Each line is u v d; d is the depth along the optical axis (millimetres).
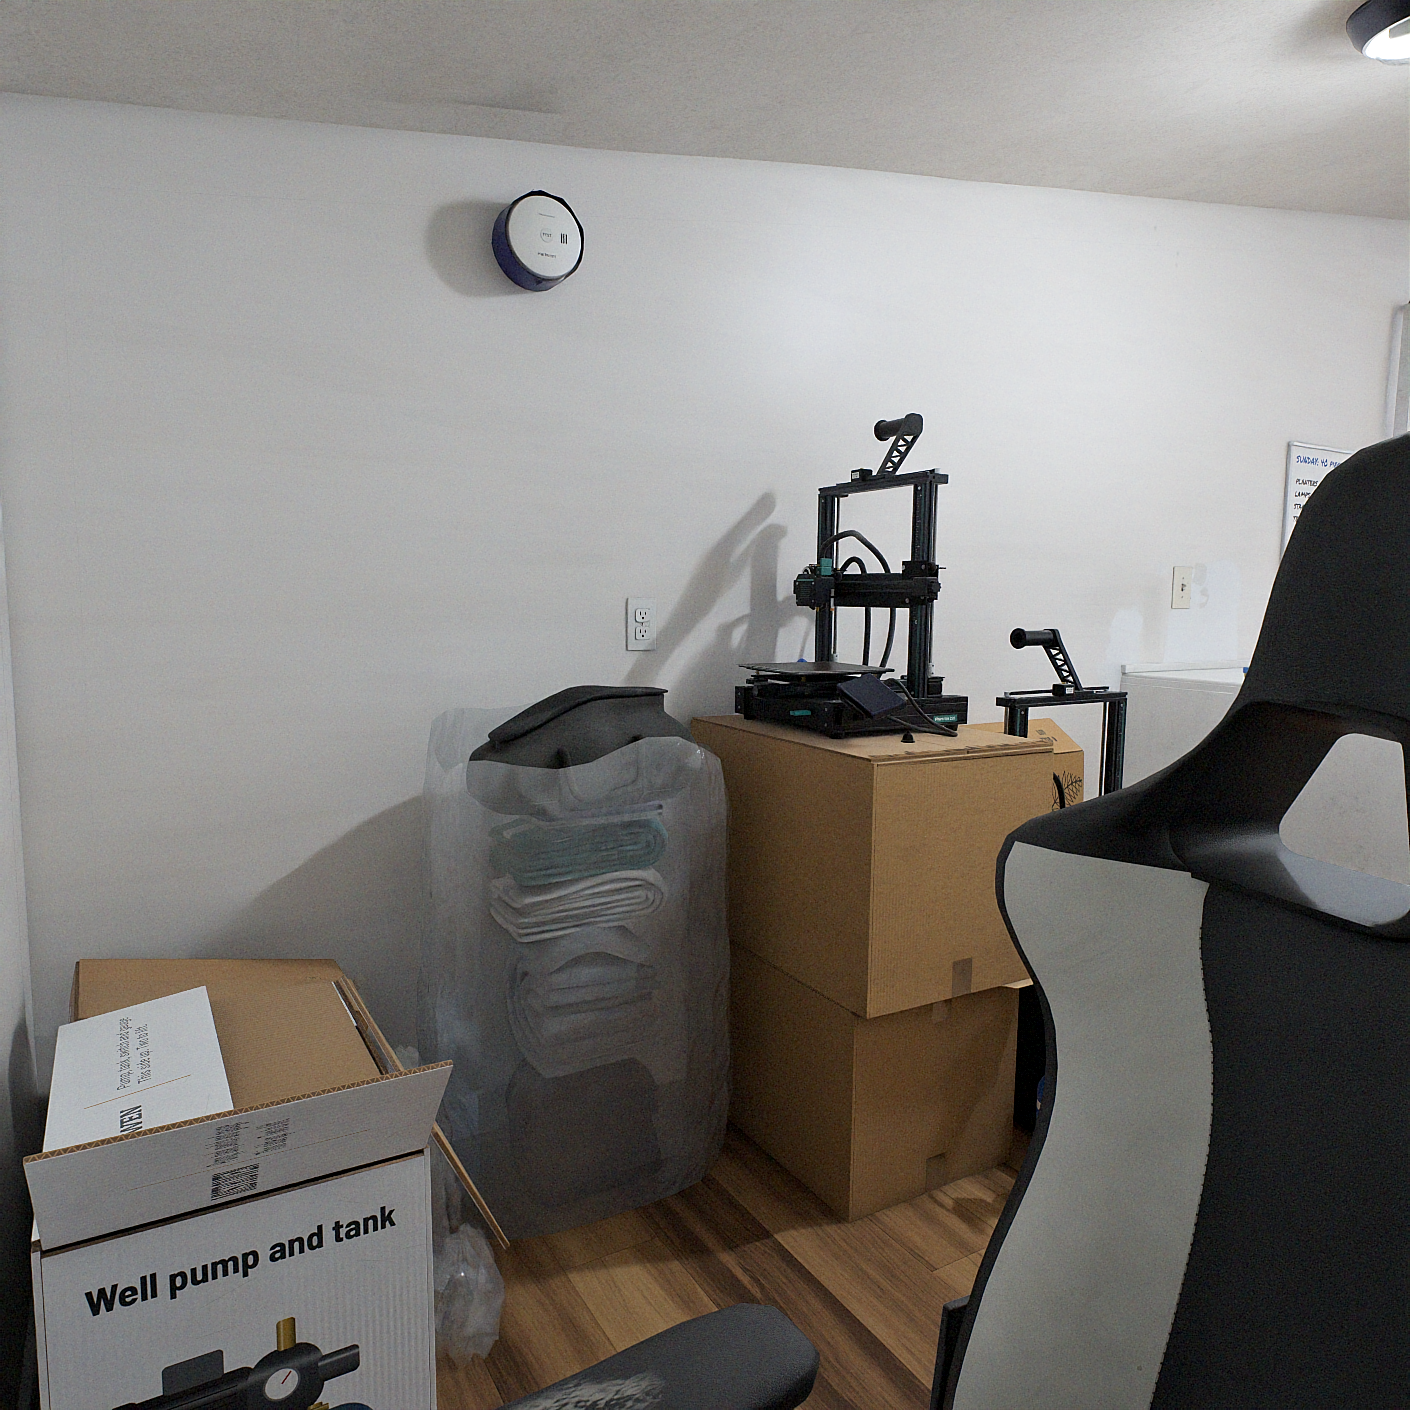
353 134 1801
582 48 1621
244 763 1812
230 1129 863
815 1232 1792
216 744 1785
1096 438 2874
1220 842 630
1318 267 3344
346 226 1811
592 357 2074
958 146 2286
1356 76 2136
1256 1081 572
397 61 1594
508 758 1742
